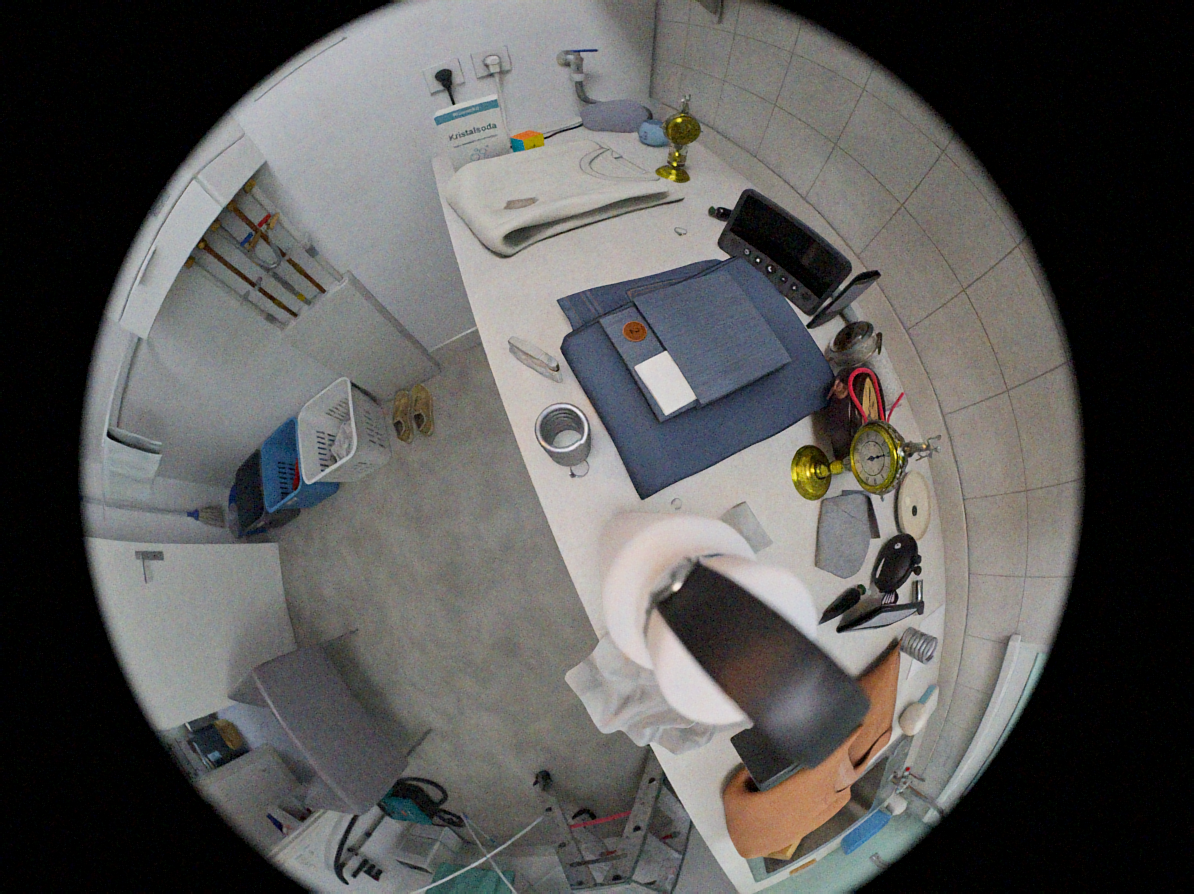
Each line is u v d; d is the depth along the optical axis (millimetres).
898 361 306
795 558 295
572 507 314
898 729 218
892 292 259
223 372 560
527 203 352
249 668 709
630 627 108
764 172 338
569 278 354
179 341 289
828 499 299
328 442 1204
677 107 364
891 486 177
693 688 59
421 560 1219
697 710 58
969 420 192
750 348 269
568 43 192
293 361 803
